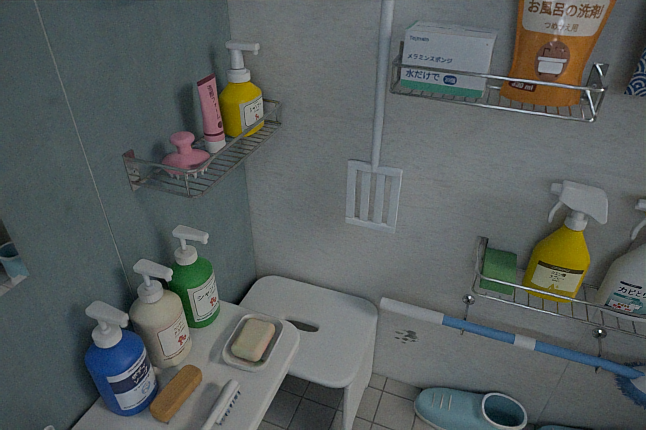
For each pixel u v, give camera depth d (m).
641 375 0.854
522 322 0.980
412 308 0.983
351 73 0.815
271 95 0.902
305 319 1.057
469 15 0.692
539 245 0.796
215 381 0.738
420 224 0.939
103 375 0.621
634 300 0.758
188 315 0.807
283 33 0.821
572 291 0.799
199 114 0.824
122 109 0.647
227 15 0.837
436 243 0.951
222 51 0.848
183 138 0.681
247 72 0.796
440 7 0.701
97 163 0.625
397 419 1.159
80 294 0.648
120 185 0.676
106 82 0.609
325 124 0.893
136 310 0.701
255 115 0.831
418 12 0.717
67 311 0.632
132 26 0.629
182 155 0.698
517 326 0.991
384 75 0.754
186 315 0.808
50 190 0.563
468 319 1.033
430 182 0.877
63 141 0.565
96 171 0.627
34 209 0.547
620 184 0.745
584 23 0.584
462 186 0.856
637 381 0.852
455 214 0.895
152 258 0.787
